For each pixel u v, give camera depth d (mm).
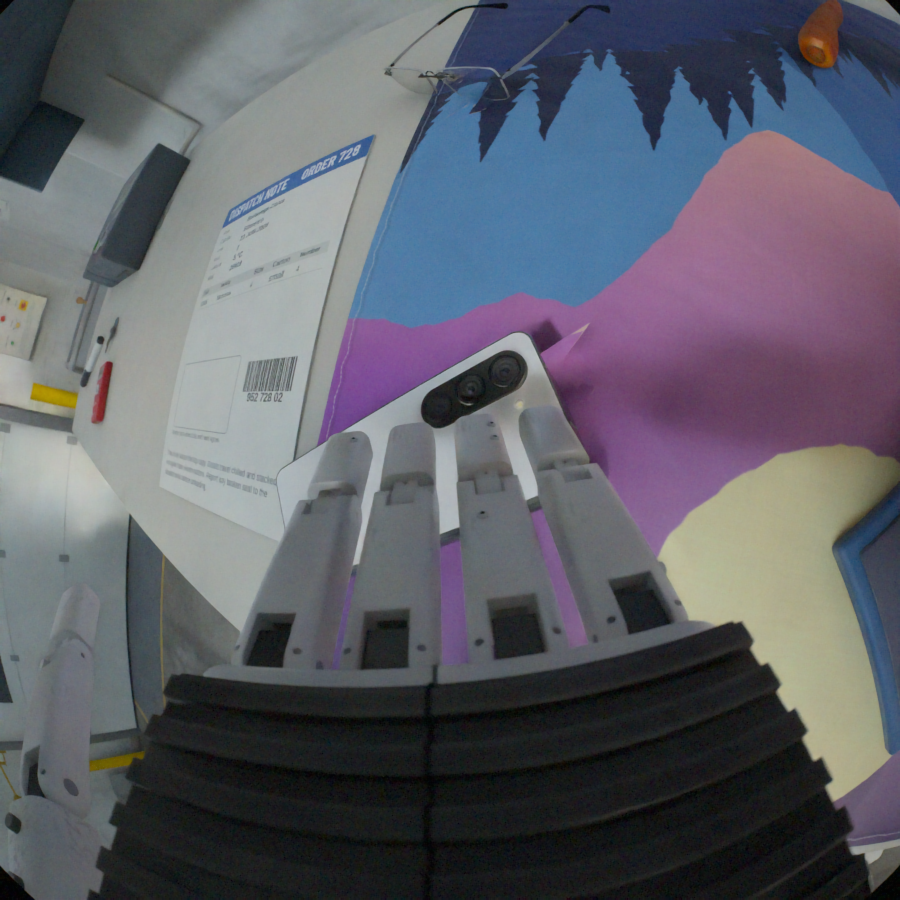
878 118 77
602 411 151
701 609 122
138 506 364
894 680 63
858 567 84
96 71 315
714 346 133
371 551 77
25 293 1501
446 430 167
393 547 77
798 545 106
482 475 101
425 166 219
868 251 96
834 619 92
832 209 105
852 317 102
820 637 94
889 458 89
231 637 1687
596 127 167
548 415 119
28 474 1747
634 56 159
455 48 236
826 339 108
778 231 120
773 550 111
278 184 310
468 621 61
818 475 106
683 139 143
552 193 175
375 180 242
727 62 128
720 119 133
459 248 197
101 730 2084
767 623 107
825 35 66
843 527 97
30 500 1766
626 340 150
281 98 388
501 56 209
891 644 68
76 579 2097
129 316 506
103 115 454
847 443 101
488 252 188
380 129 254
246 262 305
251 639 59
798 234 115
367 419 189
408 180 224
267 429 247
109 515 2358
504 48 210
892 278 89
